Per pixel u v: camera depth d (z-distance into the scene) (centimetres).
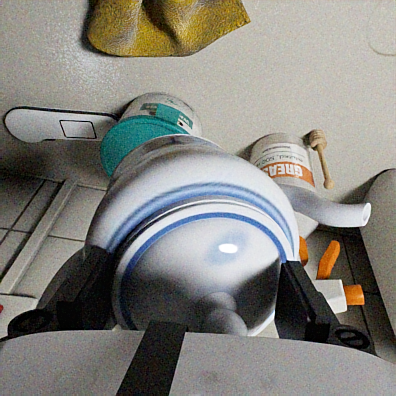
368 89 44.9
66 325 11.6
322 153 45.8
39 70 47.2
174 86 46.7
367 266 57.6
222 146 52.2
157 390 6.7
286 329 14.3
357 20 40.1
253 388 7.2
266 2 39.6
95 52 44.9
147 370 7.1
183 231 14.3
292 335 13.5
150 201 14.9
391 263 45.8
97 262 13.9
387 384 7.8
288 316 14.1
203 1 39.4
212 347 8.1
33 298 44.0
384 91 44.9
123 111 49.9
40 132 51.3
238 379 7.3
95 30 39.9
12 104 51.0
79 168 57.6
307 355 8.2
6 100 50.7
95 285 13.1
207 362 7.7
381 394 7.5
